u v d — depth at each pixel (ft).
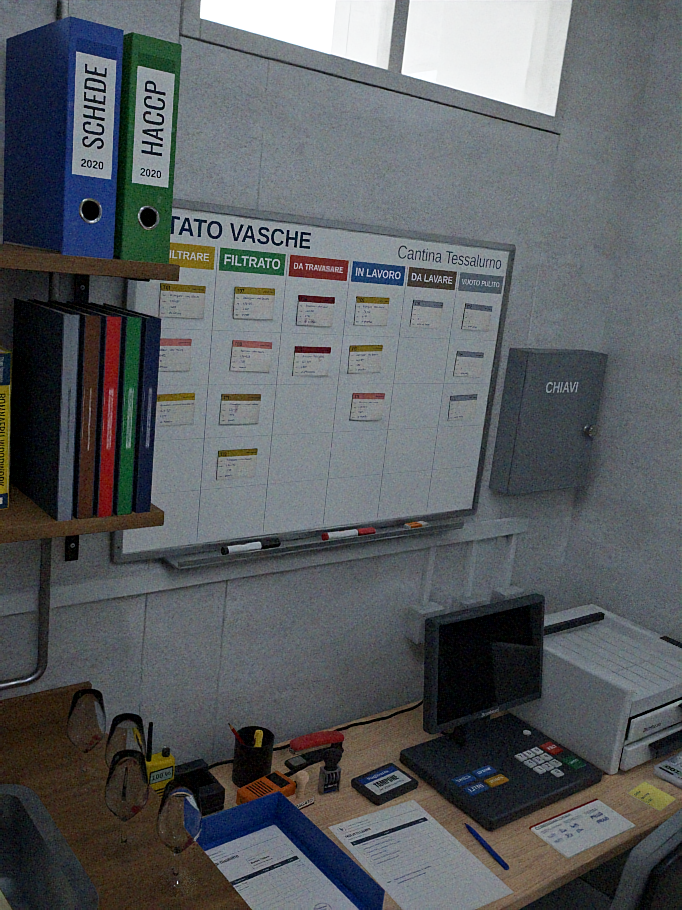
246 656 6.229
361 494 6.456
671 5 7.089
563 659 6.747
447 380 6.701
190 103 4.983
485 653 6.328
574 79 6.785
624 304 7.589
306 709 6.716
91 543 5.286
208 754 6.241
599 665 6.926
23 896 4.628
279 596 6.277
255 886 4.969
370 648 6.977
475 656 6.265
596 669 6.582
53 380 4.110
